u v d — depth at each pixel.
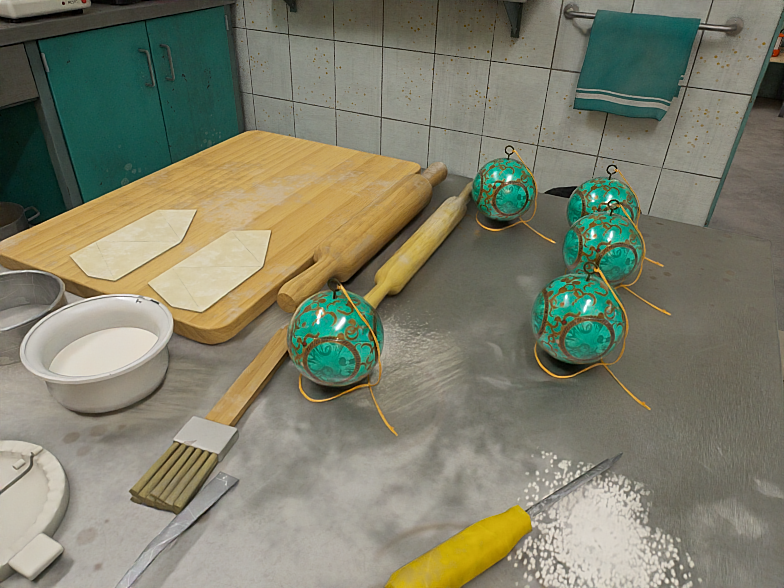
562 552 0.353
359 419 0.439
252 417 0.438
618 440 0.428
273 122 2.457
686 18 1.580
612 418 0.446
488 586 0.334
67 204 1.883
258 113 2.469
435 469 0.402
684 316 0.560
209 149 0.845
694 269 0.633
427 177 0.742
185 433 0.410
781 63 4.338
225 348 0.504
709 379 0.486
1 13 1.567
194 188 0.732
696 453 0.420
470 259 0.639
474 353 0.506
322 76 2.244
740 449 0.424
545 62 1.858
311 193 0.729
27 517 0.359
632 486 0.394
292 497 0.381
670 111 1.767
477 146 2.100
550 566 0.345
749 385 0.481
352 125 2.291
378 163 0.817
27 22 1.603
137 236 0.623
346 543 0.354
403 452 0.414
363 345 0.428
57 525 0.356
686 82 1.711
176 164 0.796
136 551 0.347
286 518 0.368
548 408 0.453
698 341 0.528
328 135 2.365
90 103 1.827
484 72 1.960
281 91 2.362
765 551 0.357
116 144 1.953
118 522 0.362
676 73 1.638
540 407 0.454
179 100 2.146
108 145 1.927
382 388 0.467
